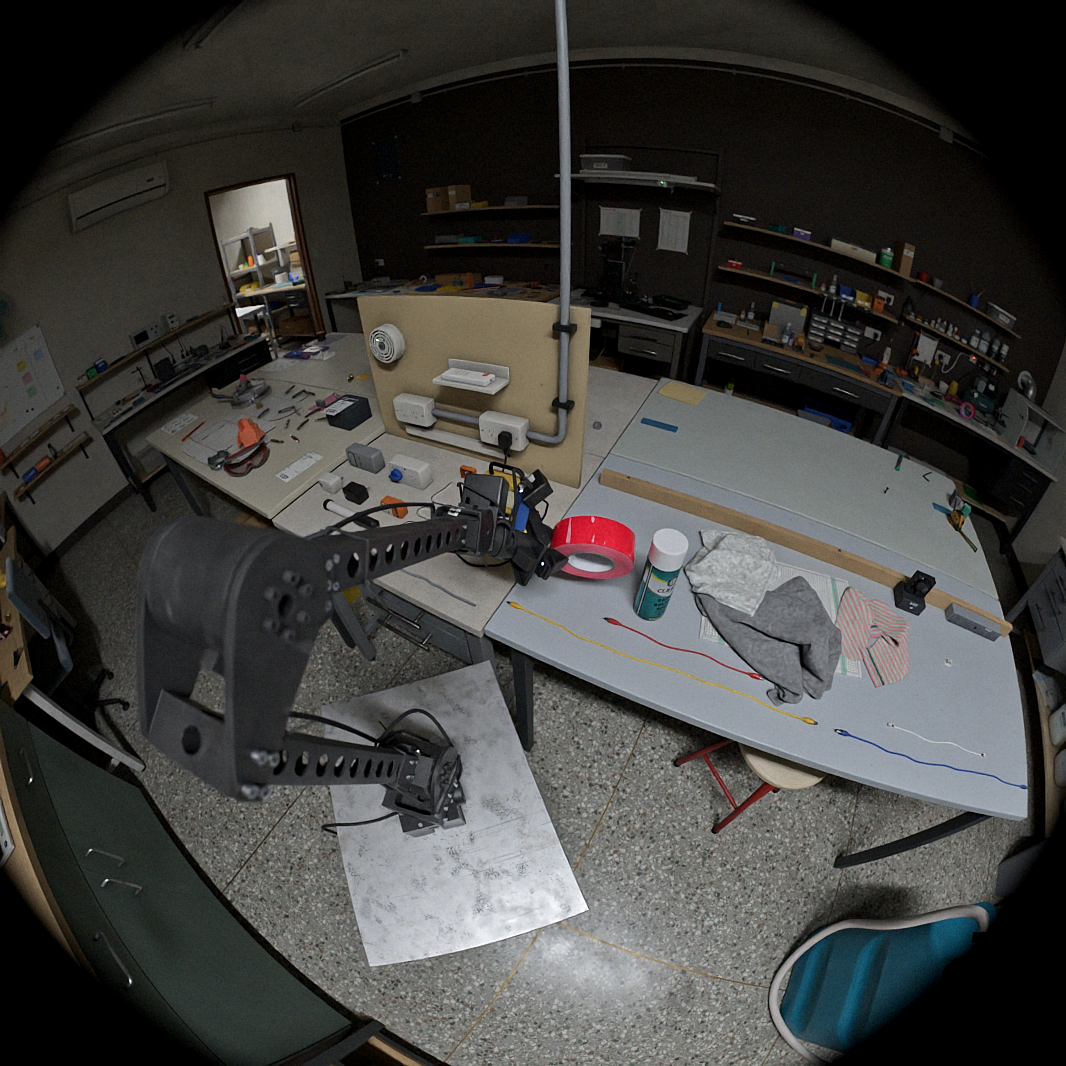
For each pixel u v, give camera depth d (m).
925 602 0.721
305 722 1.377
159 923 0.469
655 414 1.331
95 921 0.293
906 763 0.482
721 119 1.630
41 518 1.845
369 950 0.394
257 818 1.094
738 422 1.301
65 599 1.775
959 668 0.583
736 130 1.639
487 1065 0.548
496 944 0.857
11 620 0.774
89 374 1.835
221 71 0.953
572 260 2.860
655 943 0.824
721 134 1.709
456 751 0.514
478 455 1.185
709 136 1.757
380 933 0.416
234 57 0.867
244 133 1.973
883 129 1.064
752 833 1.030
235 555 0.156
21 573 0.938
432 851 0.514
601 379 1.586
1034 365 1.251
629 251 2.607
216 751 0.155
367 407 1.353
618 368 2.998
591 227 2.608
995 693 0.512
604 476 1.036
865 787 1.045
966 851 0.694
